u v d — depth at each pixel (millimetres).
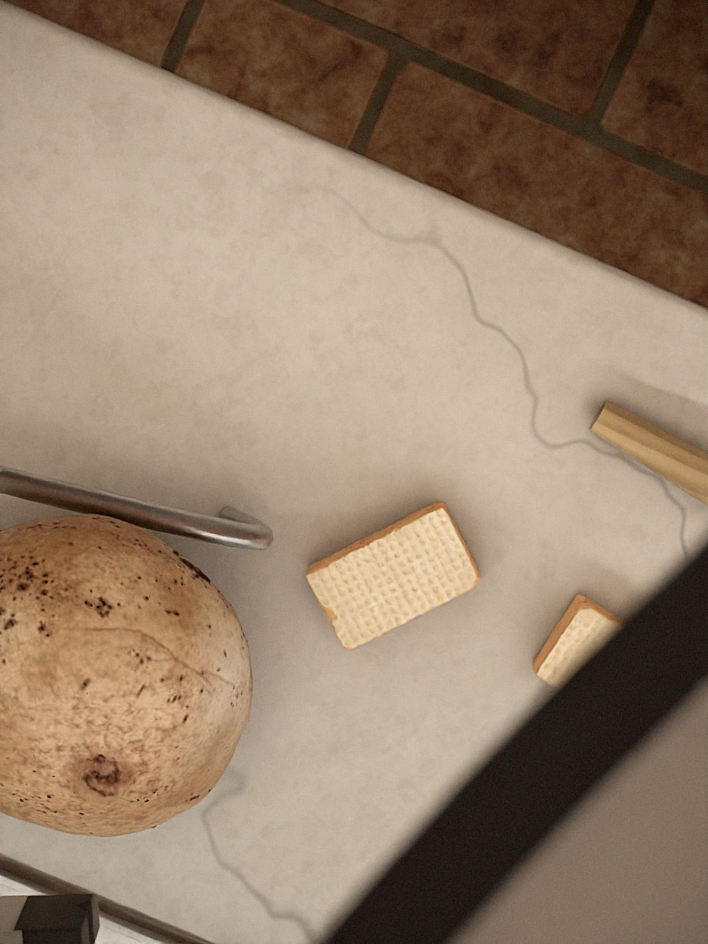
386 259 637
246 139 631
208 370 643
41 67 628
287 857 668
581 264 637
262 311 640
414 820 666
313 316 640
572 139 1507
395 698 659
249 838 667
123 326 641
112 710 569
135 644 567
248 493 649
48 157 632
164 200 634
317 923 672
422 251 637
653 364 642
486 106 1504
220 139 631
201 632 581
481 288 638
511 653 657
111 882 670
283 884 670
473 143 1508
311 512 650
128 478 648
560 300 639
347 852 668
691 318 640
